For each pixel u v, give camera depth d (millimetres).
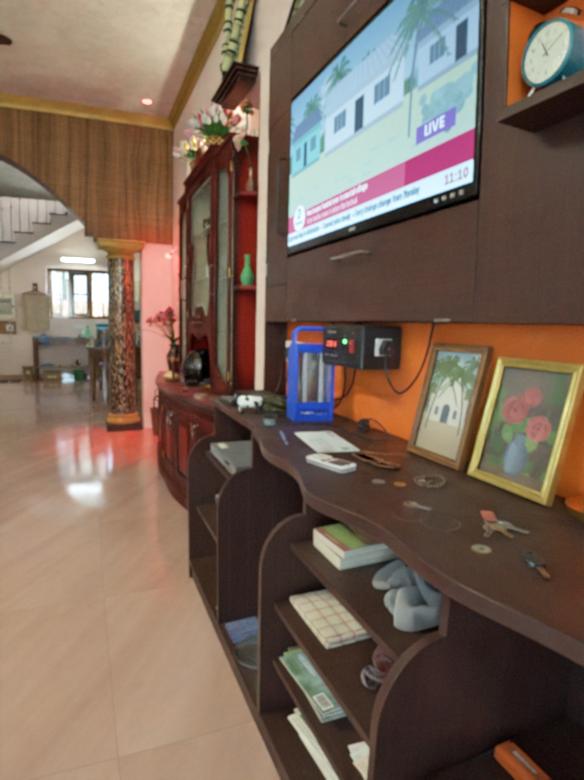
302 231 1675
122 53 3435
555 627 487
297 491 1656
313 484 936
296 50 1680
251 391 1976
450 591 587
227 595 1606
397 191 1160
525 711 831
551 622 495
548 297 788
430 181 1046
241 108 2594
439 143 1013
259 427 1447
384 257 1227
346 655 999
